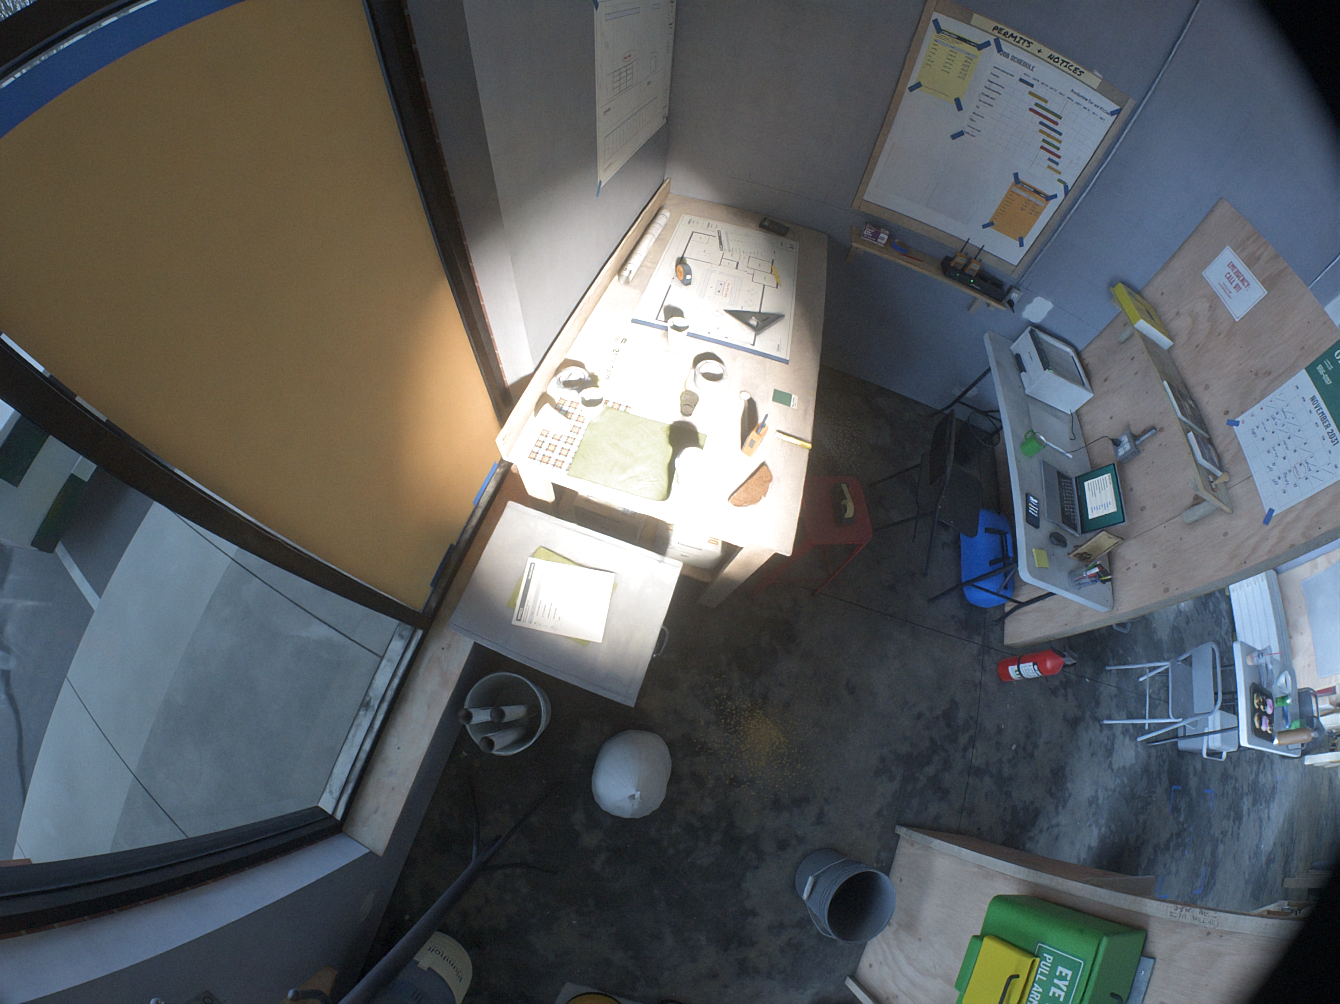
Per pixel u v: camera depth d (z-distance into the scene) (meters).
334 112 0.522
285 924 0.687
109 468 0.373
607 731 1.730
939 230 1.592
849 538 1.435
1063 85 0.799
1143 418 1.179
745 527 1.181
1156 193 0.849
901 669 1.802
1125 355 1.307
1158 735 1.414
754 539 1.165
